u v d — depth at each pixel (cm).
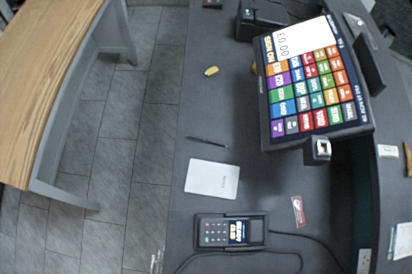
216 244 60.0
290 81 55.0
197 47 89.1
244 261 61.9
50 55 90.5
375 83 40.5
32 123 78.8
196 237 63.6
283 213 66.6
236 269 61.2
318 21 52.7
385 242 37.6
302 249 62.0
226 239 60.4
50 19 100.5
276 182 70.2
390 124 49.0
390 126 48.8
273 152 55.1
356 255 56.4
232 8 98.4
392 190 42.3
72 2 104.6
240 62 86.3
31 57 91.1
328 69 48.0
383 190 42.6
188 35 91.6
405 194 41.4
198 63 86.2
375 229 41.0
